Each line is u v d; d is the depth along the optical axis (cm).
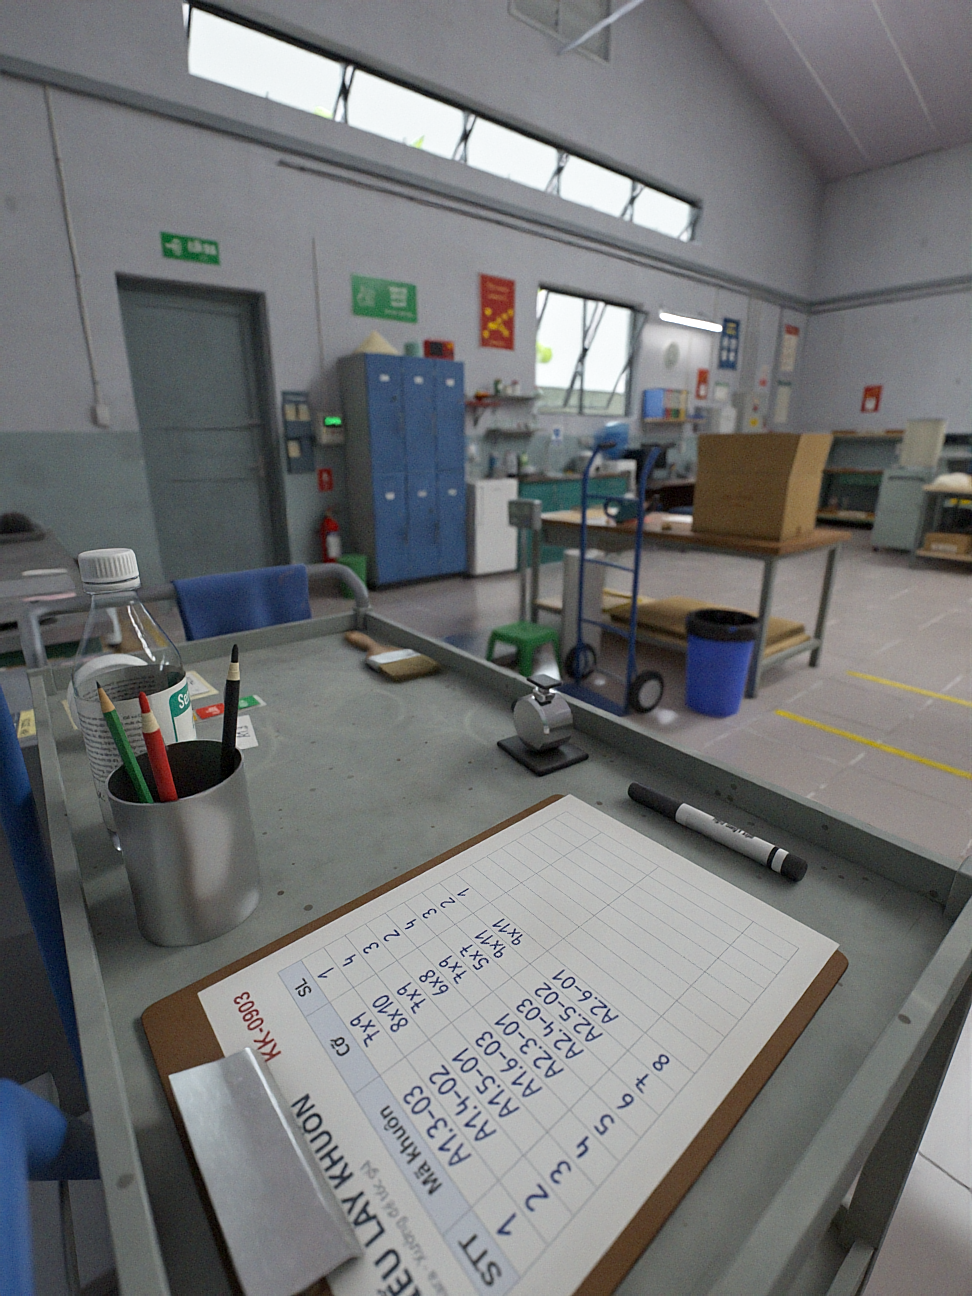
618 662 324.1
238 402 439.0
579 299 581.1
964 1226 86.7
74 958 30.4
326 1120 25.2
